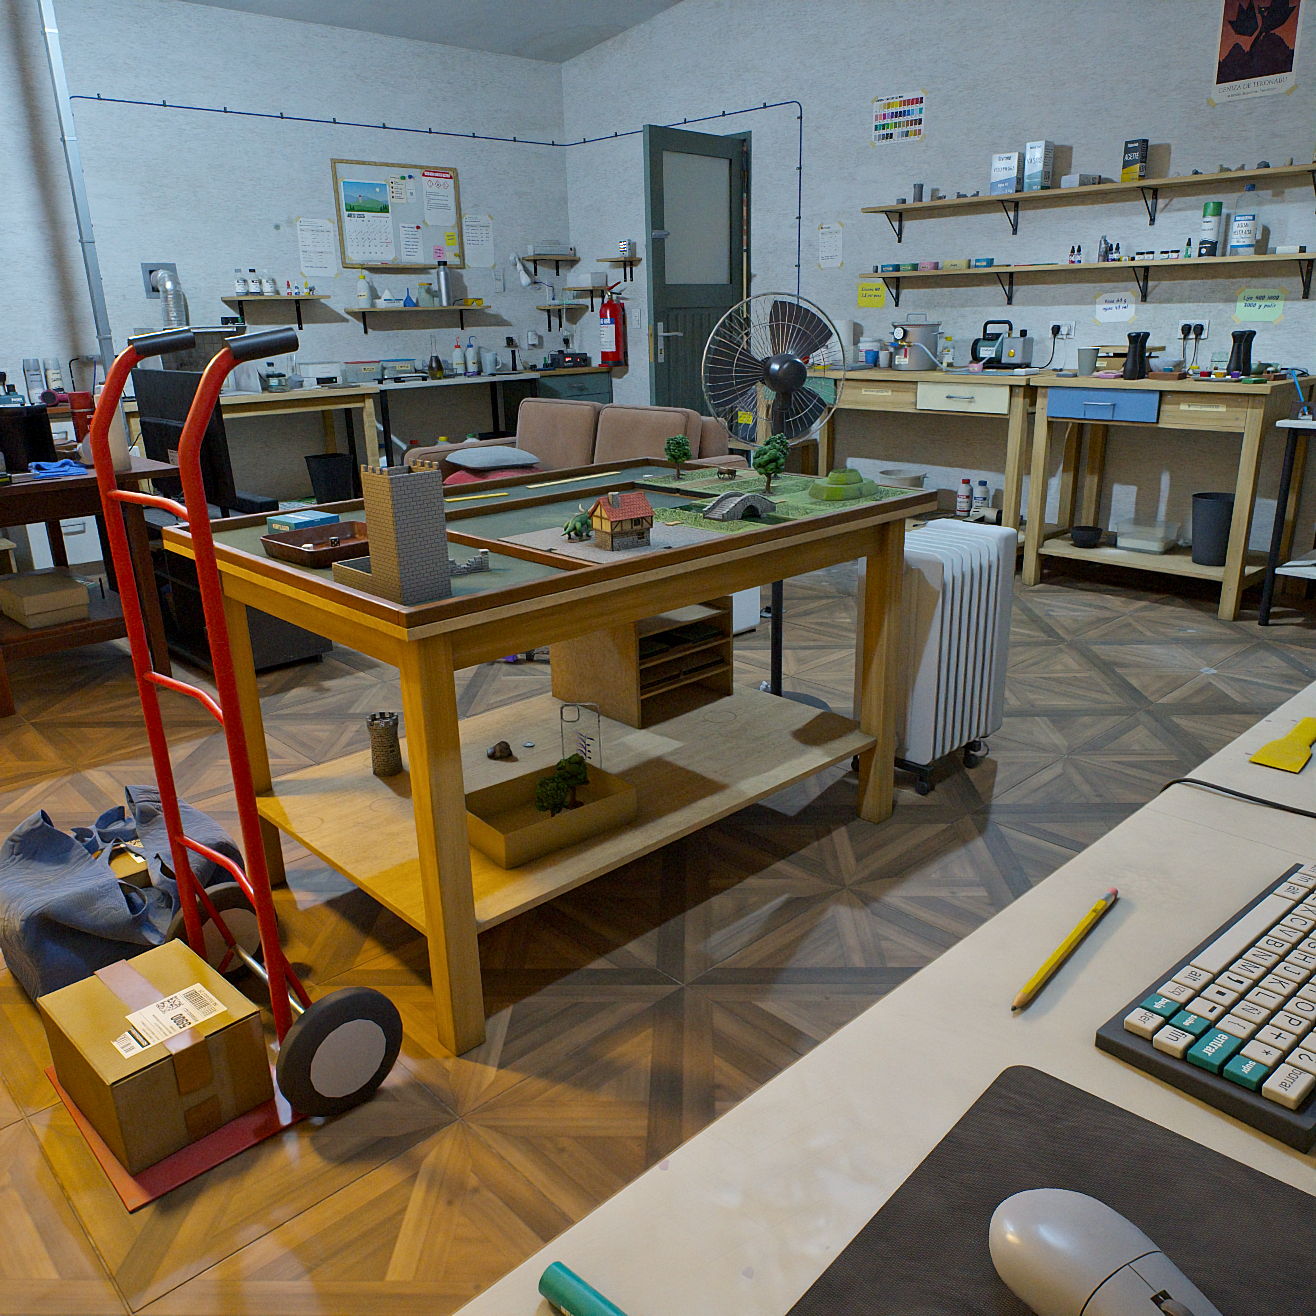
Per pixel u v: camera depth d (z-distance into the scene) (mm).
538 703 2725
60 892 1887
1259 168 4001
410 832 2065
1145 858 818
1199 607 4204
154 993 1675
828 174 5506
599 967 2002
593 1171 1529
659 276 5528
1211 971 650
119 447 3192
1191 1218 494
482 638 1649
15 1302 1347
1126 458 4736
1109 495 4829
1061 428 4920
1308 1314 446
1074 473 4859
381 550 1591
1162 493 4658
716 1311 458
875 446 5682
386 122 6037
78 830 2057
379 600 1529
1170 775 2742
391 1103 1670
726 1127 561
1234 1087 561
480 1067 1745
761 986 1934
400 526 1552
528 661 3754
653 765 2340
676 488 2435
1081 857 822
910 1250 481
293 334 1389
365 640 1705
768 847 2428
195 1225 1454
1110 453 4782
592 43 6430
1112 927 730
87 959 1884
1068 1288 424
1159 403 4015
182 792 2783
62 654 3961
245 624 2148
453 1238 1424
